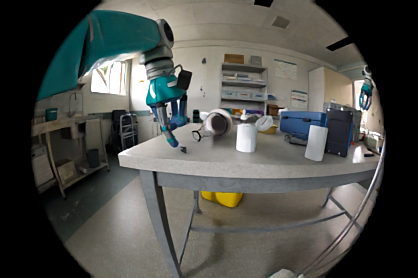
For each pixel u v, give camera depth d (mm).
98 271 333
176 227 898
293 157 250
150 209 304
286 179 259
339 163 202
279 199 1244
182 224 937
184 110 250
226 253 679
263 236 797
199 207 1165
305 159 236
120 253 552
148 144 322
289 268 474
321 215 871
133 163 239
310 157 233
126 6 938
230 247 728
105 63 99
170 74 214
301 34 1490
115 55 91
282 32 1639
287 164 213
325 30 1033
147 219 938
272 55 2291
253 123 2661
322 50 1695
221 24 1750
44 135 798
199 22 1704
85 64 60
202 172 229
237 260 617
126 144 2470
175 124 260
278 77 2405
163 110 216
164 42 178
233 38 2230
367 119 2195
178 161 228
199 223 962
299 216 940
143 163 236
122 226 796
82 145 1576
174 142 251
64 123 867
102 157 2070
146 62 194
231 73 2495
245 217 1027
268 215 1024
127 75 2559
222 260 624
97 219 774
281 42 2014
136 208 1046
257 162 224
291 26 1372
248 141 275
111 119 2288
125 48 95
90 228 650
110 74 2040
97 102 1830
